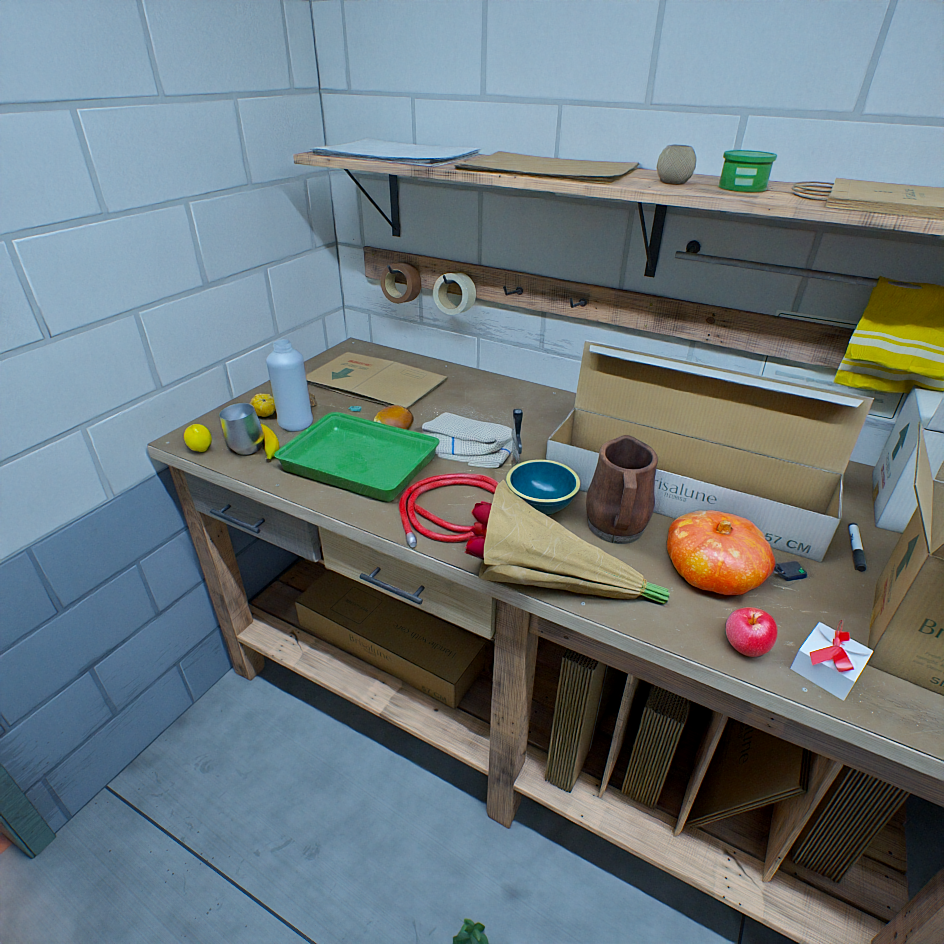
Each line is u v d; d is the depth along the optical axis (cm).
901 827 142.3
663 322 150.0
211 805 165.9
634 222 143.9
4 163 108.8
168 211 138.3
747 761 137.2
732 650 99.0
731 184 115.1
